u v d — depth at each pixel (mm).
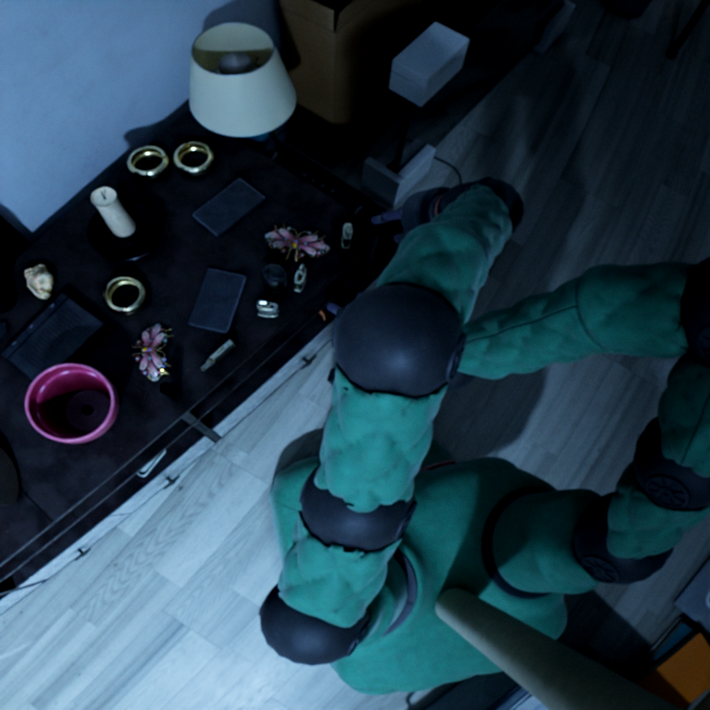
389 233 1189
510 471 766
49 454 1157
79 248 1244
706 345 321
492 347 537
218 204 1165
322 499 545
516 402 1444
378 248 1190
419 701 1326
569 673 336
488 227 524
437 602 722
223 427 1517
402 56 1122
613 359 1372
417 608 719
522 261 1519
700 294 320
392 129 1732
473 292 476
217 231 1153
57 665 1655
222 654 1528
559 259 1482
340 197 1221
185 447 1438
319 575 565
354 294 1397
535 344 482
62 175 1304
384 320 440
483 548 706
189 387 1107
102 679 1606
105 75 1138
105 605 1662
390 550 545
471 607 606
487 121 1636
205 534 1631
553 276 1479
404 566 737
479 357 562
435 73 1097
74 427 1141
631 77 1493
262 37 1021
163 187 1220
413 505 525
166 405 1112
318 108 1519
